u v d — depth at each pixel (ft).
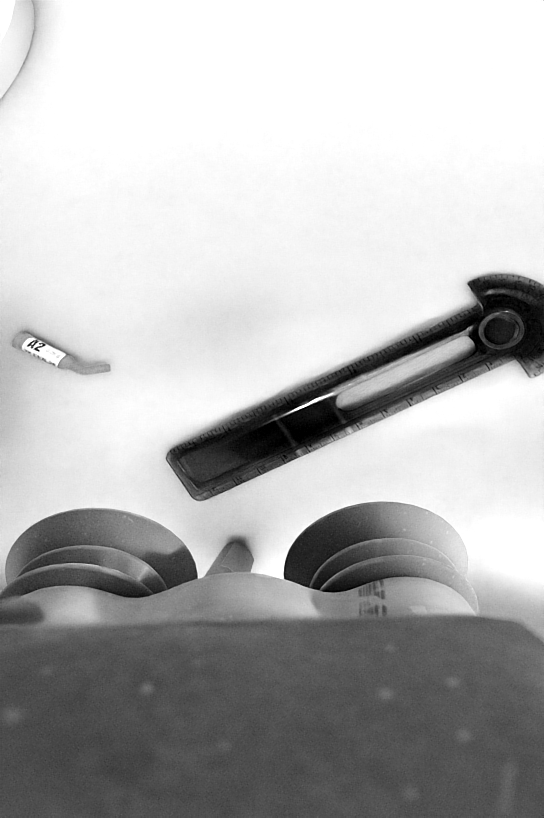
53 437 0.667
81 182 0.635
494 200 0.597
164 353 0.645
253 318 0.632
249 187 0.619
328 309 0.624
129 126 0.624
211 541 0.662
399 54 0.592
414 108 0.595
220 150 0.618
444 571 0.264
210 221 0.626
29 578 0.256
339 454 0.638
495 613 0.639
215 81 0.611
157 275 0.637
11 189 0.643
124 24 0.614
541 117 0.585
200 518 0.660
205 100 0.614
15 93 0.632
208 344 0.639
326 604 0.246
